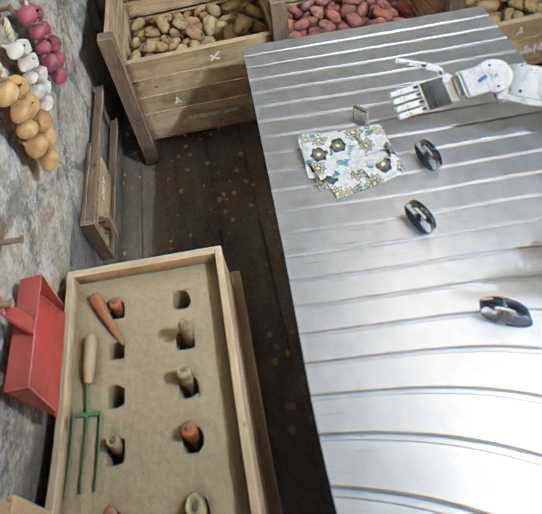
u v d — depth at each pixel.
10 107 1.305
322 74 1.603
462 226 1.148
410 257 1.123
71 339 1.232
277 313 1.755
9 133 1.277
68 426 1.101
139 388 1.141
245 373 1.236
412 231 1.168
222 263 1.284
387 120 1.431
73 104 1.832
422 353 0.986
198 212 2.122
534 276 1.044
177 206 2.166
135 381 1.155
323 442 0.908
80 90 1.963
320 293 1.109
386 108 1.452
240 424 1.010
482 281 1.057
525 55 2.133
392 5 2.376
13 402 1.010
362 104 1.481
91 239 1.680
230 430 1.043
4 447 0.953
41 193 1.397
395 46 1.629
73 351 1.226
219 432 1.044
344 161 1.323
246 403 1.086
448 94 1.283
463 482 0.861
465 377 0.938
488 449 0.888
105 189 1.887
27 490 1.008
